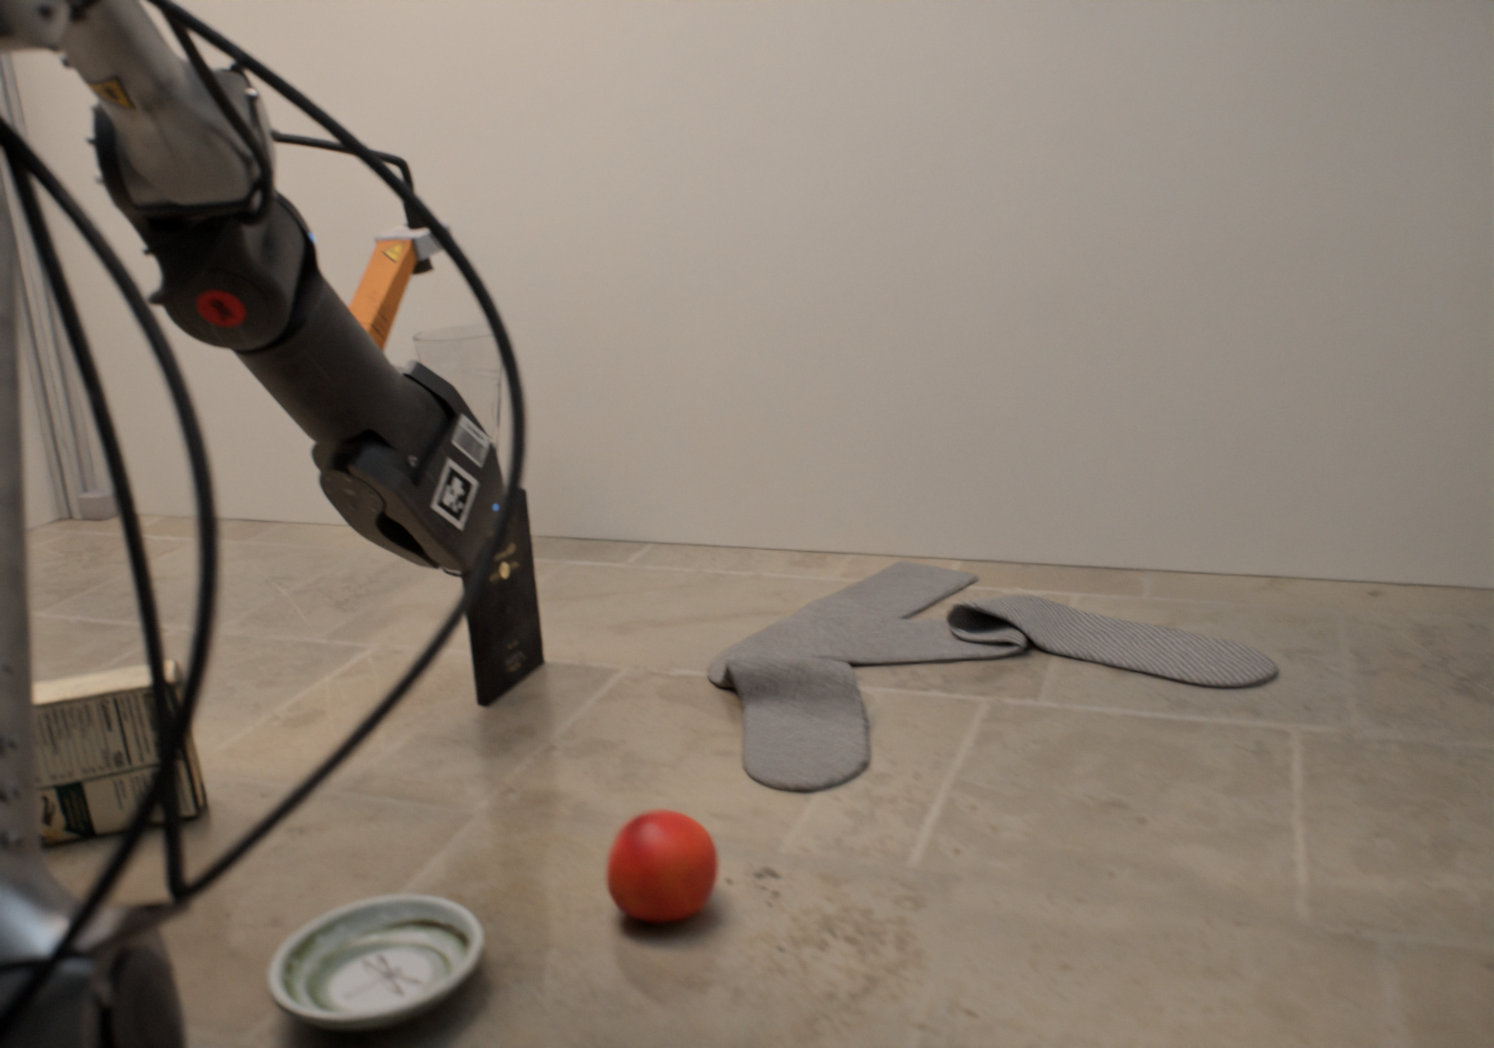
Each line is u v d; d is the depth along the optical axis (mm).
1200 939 650
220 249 693
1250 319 1059
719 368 1218
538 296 1258
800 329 1183
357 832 794
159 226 696
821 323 1175
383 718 515
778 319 1187
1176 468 1110
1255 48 1005
